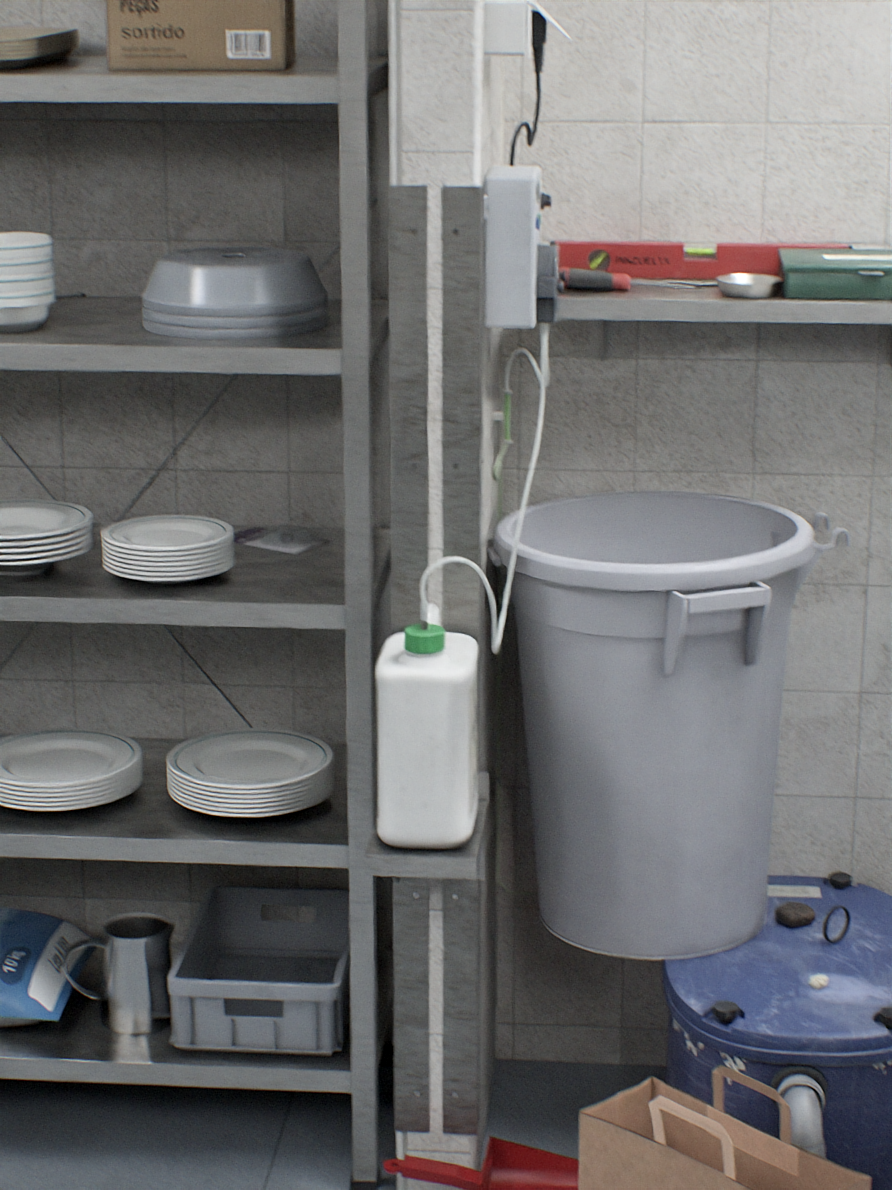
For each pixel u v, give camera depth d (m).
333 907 3.767
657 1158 2.879
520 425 3.575
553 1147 3.603
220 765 3.486
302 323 3.234
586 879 3.360
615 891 3.338
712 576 3.149
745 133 3.423
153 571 3.293
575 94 3.428
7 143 3.519
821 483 3.561
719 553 3.541
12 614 3.265
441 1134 3.437
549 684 3.300
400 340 3.105
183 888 3.843
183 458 3.635
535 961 3.827
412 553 3.187
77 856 3.361
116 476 3.653
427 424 3.134
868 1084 3.173
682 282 3.385
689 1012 3.225
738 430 3.549
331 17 3.426
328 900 3.764
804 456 3.552
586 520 3.550
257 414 3.605
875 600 3.606
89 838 3.352
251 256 3.283
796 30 3.376
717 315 3.272
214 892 3.768
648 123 3.431
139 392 3.612
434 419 3.134
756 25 3.379
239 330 3.187
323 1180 3.508
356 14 2.988
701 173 3.445
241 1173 3.528
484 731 3.405
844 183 3.432
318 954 3.786
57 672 3.754
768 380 3.523
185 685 3.742
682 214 3.464
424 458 3.148
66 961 3.523
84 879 3.853
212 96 3.038
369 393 3.139
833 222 3.449
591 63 3.414
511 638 3.673
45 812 3.443
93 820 3.412
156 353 3.142
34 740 3.581
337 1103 3.736
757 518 3.481
